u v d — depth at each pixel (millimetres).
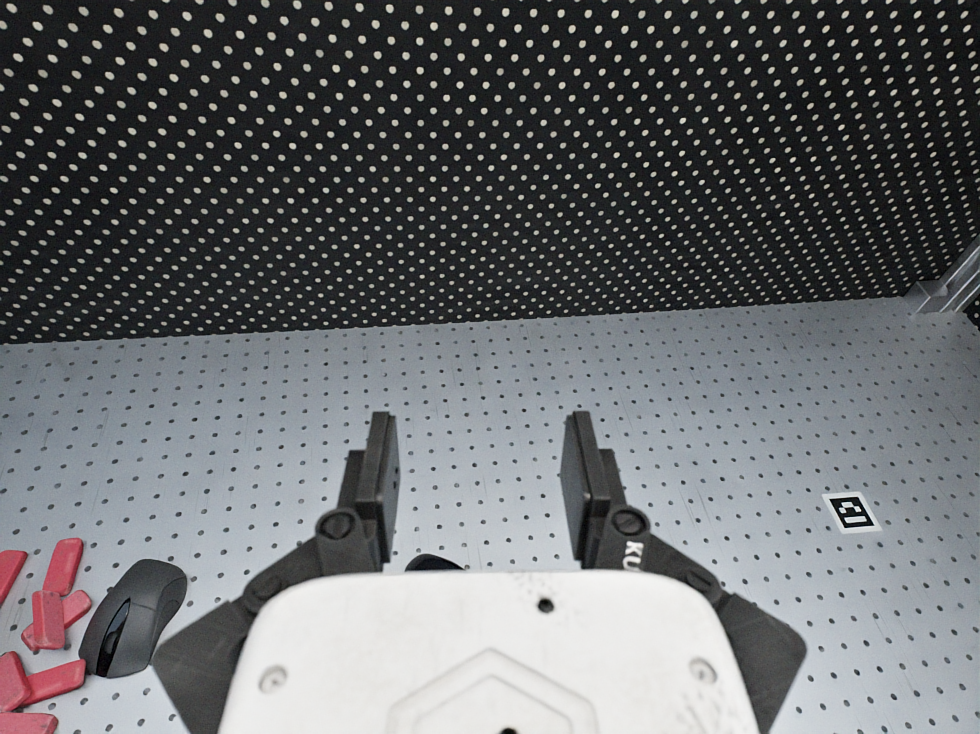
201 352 839
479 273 844
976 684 665
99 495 706
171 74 596
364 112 649
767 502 773
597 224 810
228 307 824
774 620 158
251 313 838
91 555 665
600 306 933
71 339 828
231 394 802
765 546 737
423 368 855
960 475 824
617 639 128
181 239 734
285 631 129
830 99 726
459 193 741
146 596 612
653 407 848
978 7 672
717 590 161
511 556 701
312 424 784
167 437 758
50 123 616
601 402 845
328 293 831
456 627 129
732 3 625
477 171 722
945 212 896
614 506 182
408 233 774
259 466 746
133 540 678
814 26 657
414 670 122
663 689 121
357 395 818
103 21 556
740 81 690
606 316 948
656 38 639
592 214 796
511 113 674
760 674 147
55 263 736
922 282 998
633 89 676
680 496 767
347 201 726
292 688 120
